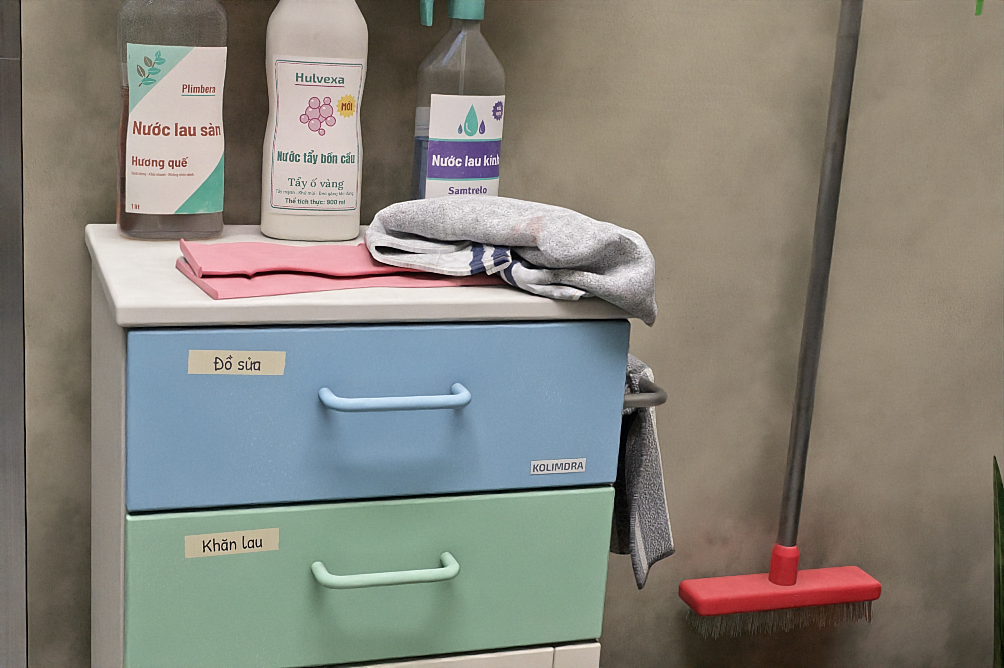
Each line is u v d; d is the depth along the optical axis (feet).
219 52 4.326
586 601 4.330
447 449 4.051
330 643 4.085
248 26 4.629
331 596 4.049
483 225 4.102
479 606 4.213
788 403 5.677
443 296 3.949
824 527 5.889
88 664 5.001
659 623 5.743
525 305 4.009
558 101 5.041
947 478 6.034
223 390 3.794
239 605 3.964
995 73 5.603
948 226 5.713
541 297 4.029
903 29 5.419
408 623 4.151
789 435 5.718
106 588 4.307
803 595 5.627
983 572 6.230
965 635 6.288
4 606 4.851
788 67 5.302
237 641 3.989
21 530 4.804
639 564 4.580
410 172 4.930
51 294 4.641
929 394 5.892
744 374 5.577
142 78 4.248
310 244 4.508
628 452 4.528
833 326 5.655
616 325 4.126
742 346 5.542
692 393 5.522
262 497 3.906
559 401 4.128
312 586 4.022
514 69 4.959
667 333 5.419
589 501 4.245
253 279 3.920
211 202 4.422
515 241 4.050
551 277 4.025
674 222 5.310
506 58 4.939
